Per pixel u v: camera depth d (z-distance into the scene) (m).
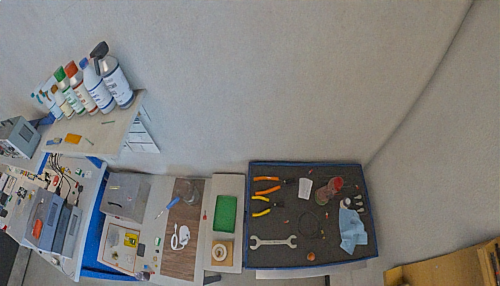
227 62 0.489
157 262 0.814
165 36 0.412
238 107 0.629
